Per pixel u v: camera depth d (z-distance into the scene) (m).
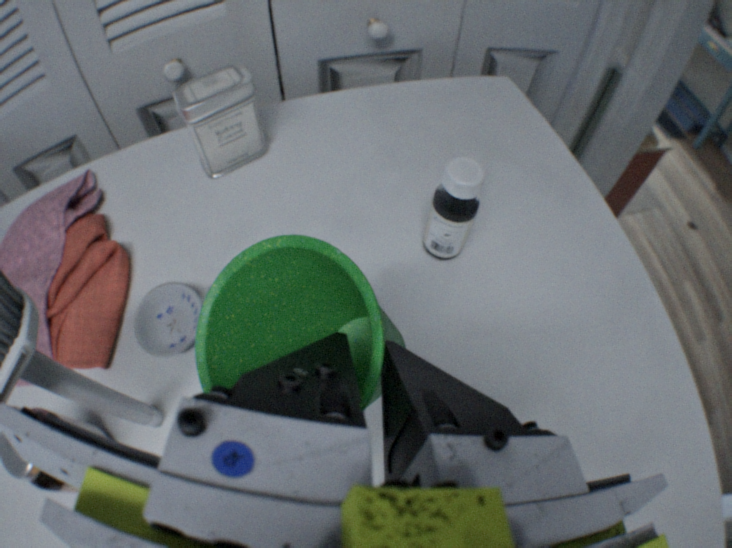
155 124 0.575
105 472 0.059
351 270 0.137
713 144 1.986
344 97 0.513
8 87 0.349
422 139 0.472
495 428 0.085
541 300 0.367
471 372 0.332
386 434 0.118
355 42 0.555
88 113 0.481
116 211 0.413
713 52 1.365
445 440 0.082
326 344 0.129
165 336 0.330
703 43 1.414
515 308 0.362
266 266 0.163
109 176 0.443
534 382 0.326
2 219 0.413
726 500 0.508
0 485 0.226
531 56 0.659
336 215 0.410
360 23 0.524
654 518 0.247
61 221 0.364
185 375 0.322
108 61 0.422
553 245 0.399
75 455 0.059
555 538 0.061
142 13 0.390
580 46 0.633
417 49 0.596
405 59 0.619
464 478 0.074
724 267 1.420
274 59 0.541
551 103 0.783
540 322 0.355
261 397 0.086
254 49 0.513
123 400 0.238
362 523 0.051
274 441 0.072
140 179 0.438
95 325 0.334
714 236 1.518
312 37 0.525
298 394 0.092
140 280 0.368
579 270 0.385
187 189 0.428
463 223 0.327
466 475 0.074
